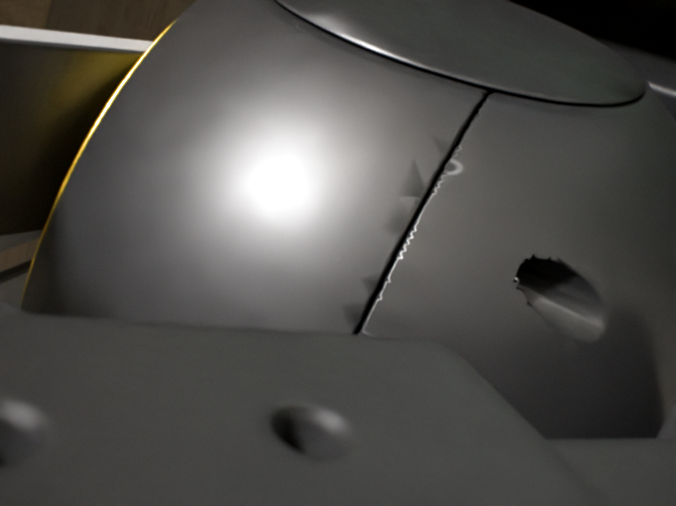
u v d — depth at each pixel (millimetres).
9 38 86
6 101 87
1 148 90
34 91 90
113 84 99
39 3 147
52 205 99
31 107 90
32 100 90
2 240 202
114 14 241
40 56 89
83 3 245
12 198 94
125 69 99
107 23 243
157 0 234
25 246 290
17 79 87
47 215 99
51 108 93
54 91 92
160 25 236
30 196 96
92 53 94
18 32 90
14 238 205
